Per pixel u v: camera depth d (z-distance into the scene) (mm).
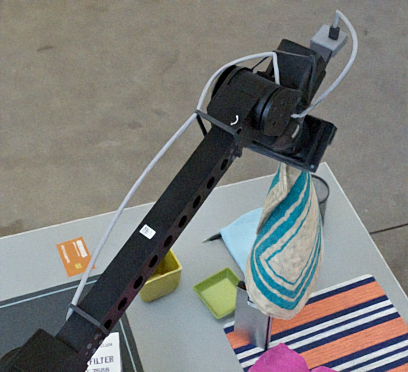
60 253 1556
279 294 1287
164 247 843
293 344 1420
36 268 1532
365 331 1441
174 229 840
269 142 960
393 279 1523
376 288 1505
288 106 915
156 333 1435
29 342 784
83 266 1535
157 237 827
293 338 1428
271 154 1065
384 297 1491
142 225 837
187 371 1385
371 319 1458
